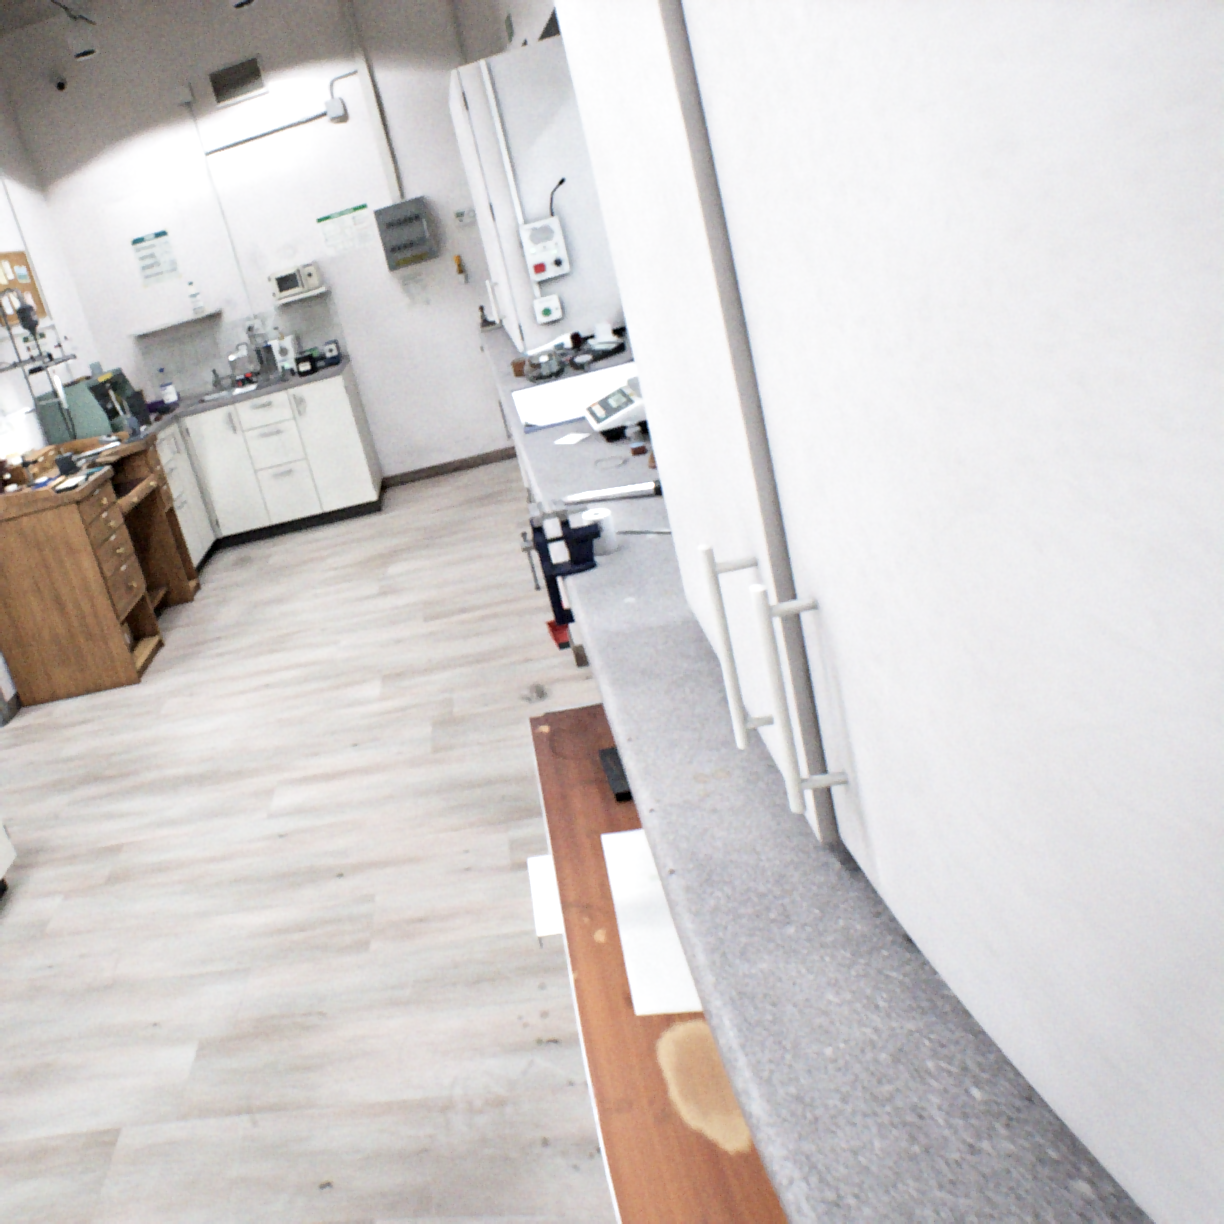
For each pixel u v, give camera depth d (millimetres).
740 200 520
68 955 2374
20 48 5497
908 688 451
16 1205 1754
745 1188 610
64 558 3866
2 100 5465
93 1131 1835
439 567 4250
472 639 3445
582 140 2890
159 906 2464
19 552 3891
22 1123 1908
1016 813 385
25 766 3521
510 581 3861
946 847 464
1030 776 365
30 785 3358
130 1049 2007
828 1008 567
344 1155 1632
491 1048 1747
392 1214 1522
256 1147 1696
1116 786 321
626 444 1812
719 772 799
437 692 3138
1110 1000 389
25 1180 1790
